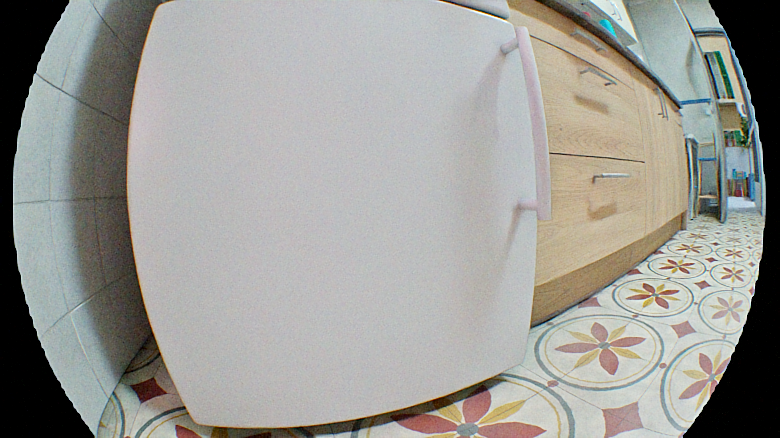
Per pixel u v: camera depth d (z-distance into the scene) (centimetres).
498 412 39.1
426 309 39.4
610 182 71.0
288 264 33.2
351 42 34.7
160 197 27.5
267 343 32.3
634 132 79.3
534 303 69.0
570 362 48.2
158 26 25.0
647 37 205.2
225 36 29.1
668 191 99.0
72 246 28.9
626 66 80.3
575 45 65.8
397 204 37.5
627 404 27.2
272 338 32.5
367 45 35.5
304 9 32.3
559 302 73.1
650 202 86.4
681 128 120.1
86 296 30.9
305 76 33.1
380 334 37.2
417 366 39.3
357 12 34.8
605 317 62.5
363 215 36.1
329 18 33.6
